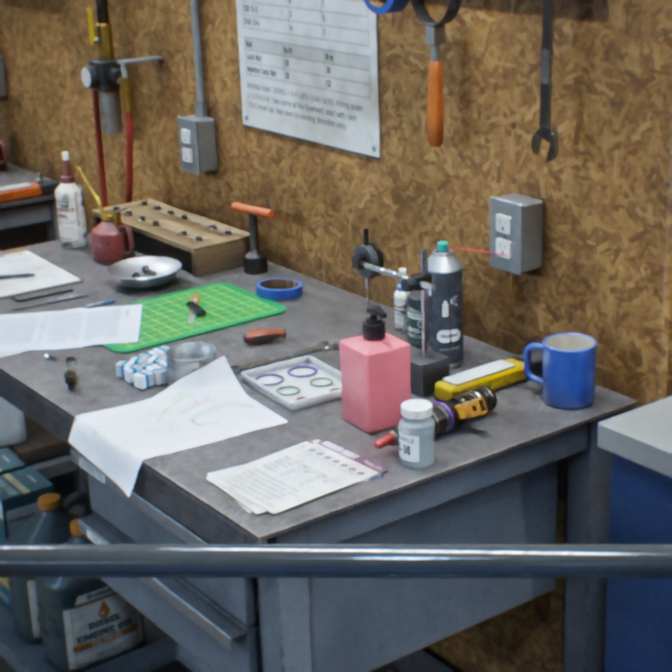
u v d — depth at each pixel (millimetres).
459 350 2314
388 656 2087
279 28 2723
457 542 2114
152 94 3205
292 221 2848
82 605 2681
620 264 2132
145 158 3303
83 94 3494
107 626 2727
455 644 2716
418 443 1936
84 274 2901
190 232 2948
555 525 2239
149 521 2112
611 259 2145
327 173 2709
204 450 2036
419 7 2299
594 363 2125
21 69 3763
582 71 2106
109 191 3498
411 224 2530
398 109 2486
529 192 2259
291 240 2867
